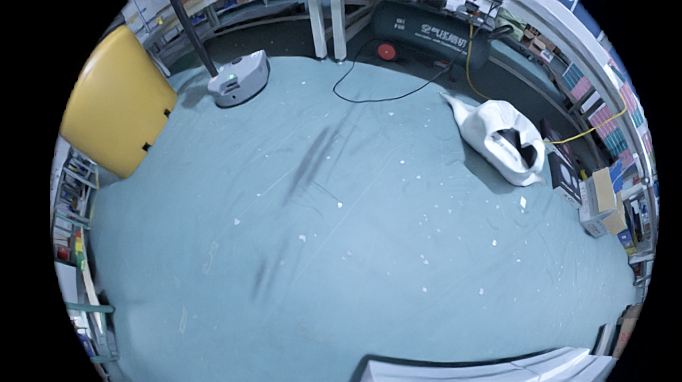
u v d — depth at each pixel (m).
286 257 0.592
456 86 0.852
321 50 0.816
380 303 0.549
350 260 0.590
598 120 0.686
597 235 0.522
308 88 0.823
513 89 0.915
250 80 0.717
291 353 0.492
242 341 0.494
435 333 0.510
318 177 0.673
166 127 0.826
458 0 1.106
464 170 0.684
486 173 0.682
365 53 0.933
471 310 0.527
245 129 0.754
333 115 0.761
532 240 0.591
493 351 0.462
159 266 0.556
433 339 0.504
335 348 0.503
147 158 0.755
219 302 0.534
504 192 0.657
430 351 0.490
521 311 0.503
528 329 0.469
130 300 0.467
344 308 0.545
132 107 0.475
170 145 0.765
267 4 1.781
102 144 0.344
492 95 0.855
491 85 0.893
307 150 0.708
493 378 0.271
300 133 0.734
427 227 0.619
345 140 0.720
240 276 0.568
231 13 1.982
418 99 0.798
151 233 0.603
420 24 0.599
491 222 0.620
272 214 0.634
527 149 0.680
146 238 0.593
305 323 0.528
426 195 0.652
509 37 1.130
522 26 0.889
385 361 0.486
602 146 0.816
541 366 0.238
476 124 0.616
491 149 0.530
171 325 0.474
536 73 1.140
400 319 0.531
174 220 0.626
